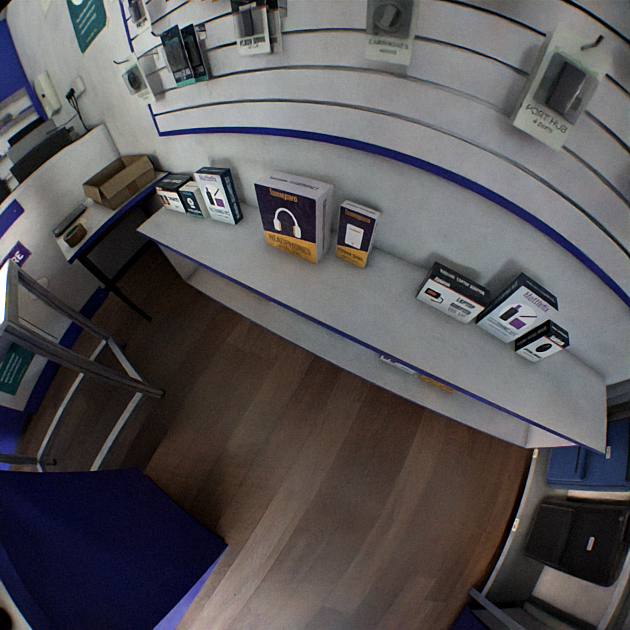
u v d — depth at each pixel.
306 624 0.378
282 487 0.708
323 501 0.689
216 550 0.459
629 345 0.302
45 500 0.157
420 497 0.693
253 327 1.033
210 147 0.551
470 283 0.453
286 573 0.518
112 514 0.310
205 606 0.368
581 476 0.403
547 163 0.216
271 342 1.002
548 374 0.453
